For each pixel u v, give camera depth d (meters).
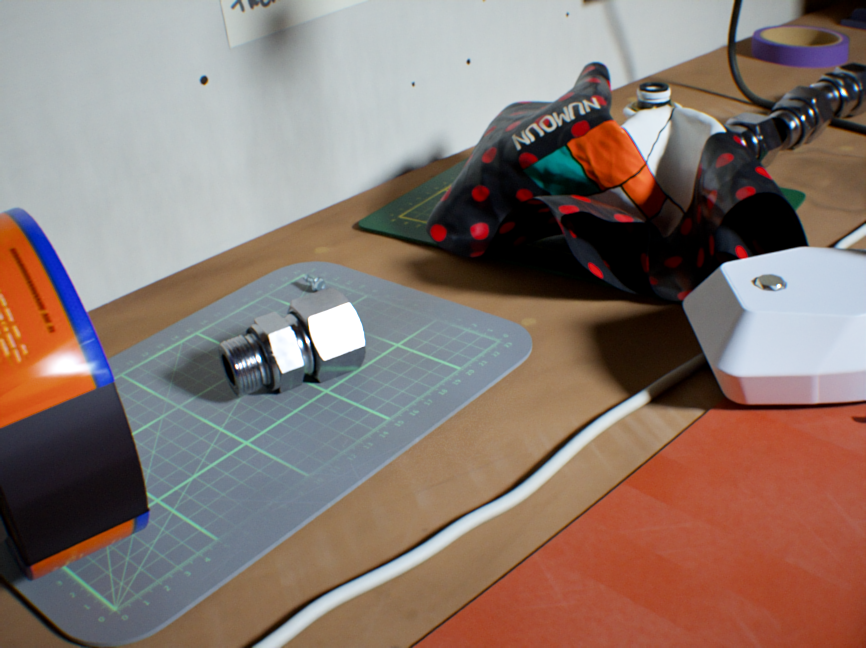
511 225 0.554
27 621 0.353
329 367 0.468
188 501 0.405
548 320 0.521
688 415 0.436
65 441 0.310
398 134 0.723
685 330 0.500
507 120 0.606
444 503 0.399
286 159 0.659
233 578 0.369
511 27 0.771
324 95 0.665
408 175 0.720
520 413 0.450
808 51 0.890
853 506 0.369
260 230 0.662
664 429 0.429
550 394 0.461
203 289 0.586
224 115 0.615
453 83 0.746
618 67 0.884
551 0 0.795
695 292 0.460
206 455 0.433
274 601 0.357
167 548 0.380
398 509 0.398
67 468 0.312
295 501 0.401
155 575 0.367
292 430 0.445
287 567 0.373
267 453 0.431
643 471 0.403
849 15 1.082
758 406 0.434
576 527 0.377
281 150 0.654
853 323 0.402
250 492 0.408
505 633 0.333
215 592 0.363
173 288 0.591
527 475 0.410
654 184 0.561
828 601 0.328
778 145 0.663
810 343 0.405
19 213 0.343
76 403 0.311
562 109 0.564
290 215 0.676
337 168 0.693
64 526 0.322
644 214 0.564
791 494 0.380
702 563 0.352
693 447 0.413
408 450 0.432
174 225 0.614
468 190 0.585
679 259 0.549
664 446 0.419
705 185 0.522
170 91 0.582
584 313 0.524
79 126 0.548
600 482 0.402
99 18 0.535
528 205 0.531
